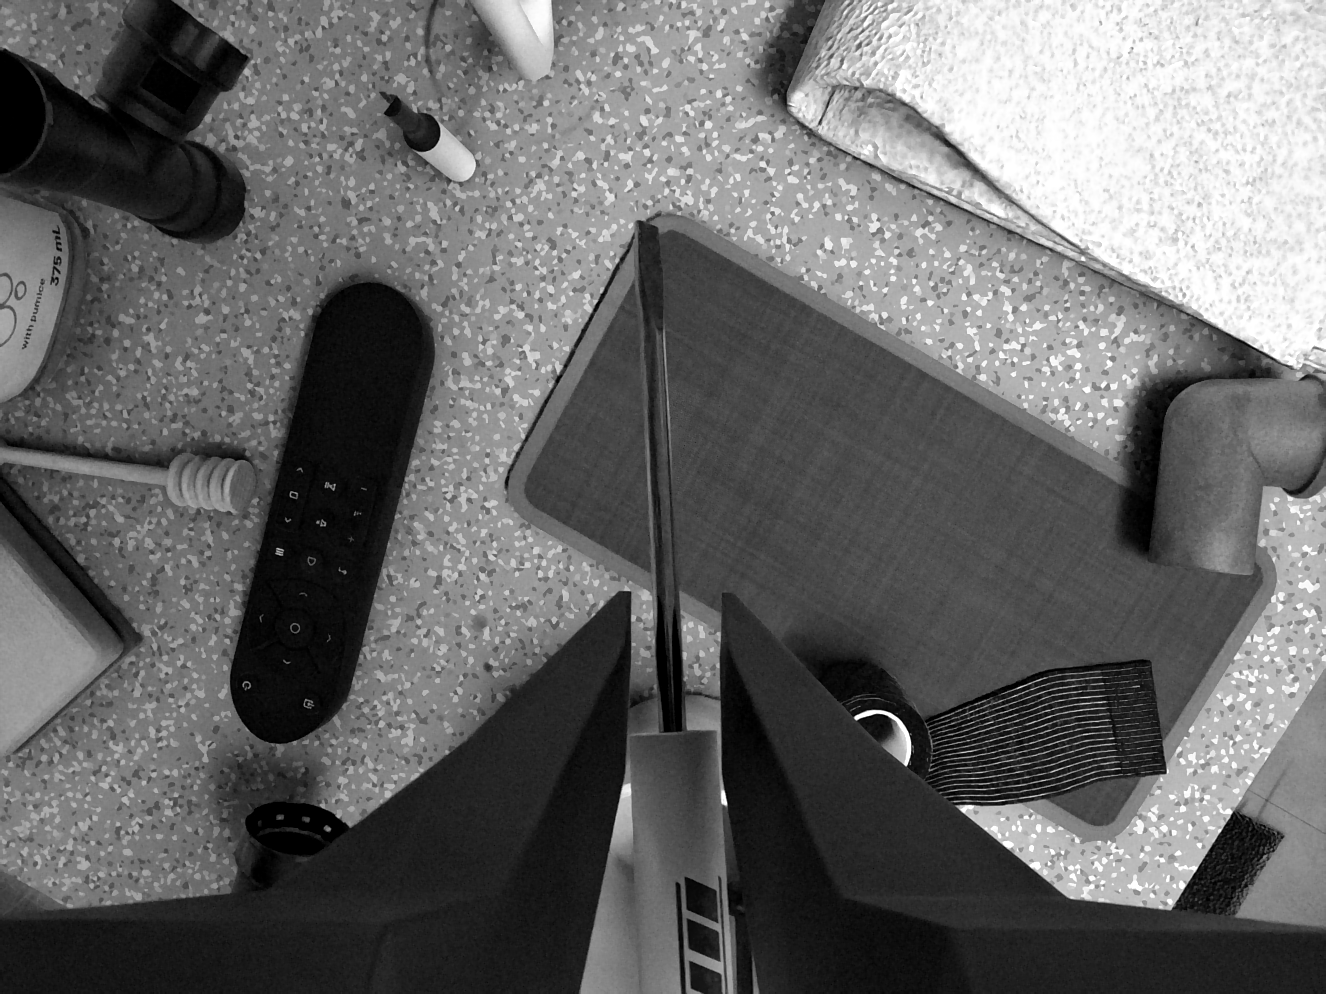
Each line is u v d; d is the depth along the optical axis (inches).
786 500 14.91
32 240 13.71
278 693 15.08
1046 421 14.83
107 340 15.30
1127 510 14.72
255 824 13.53
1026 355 14.76
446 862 2.87
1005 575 14.87
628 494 15.00
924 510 14.84
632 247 14.69
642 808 4.65
